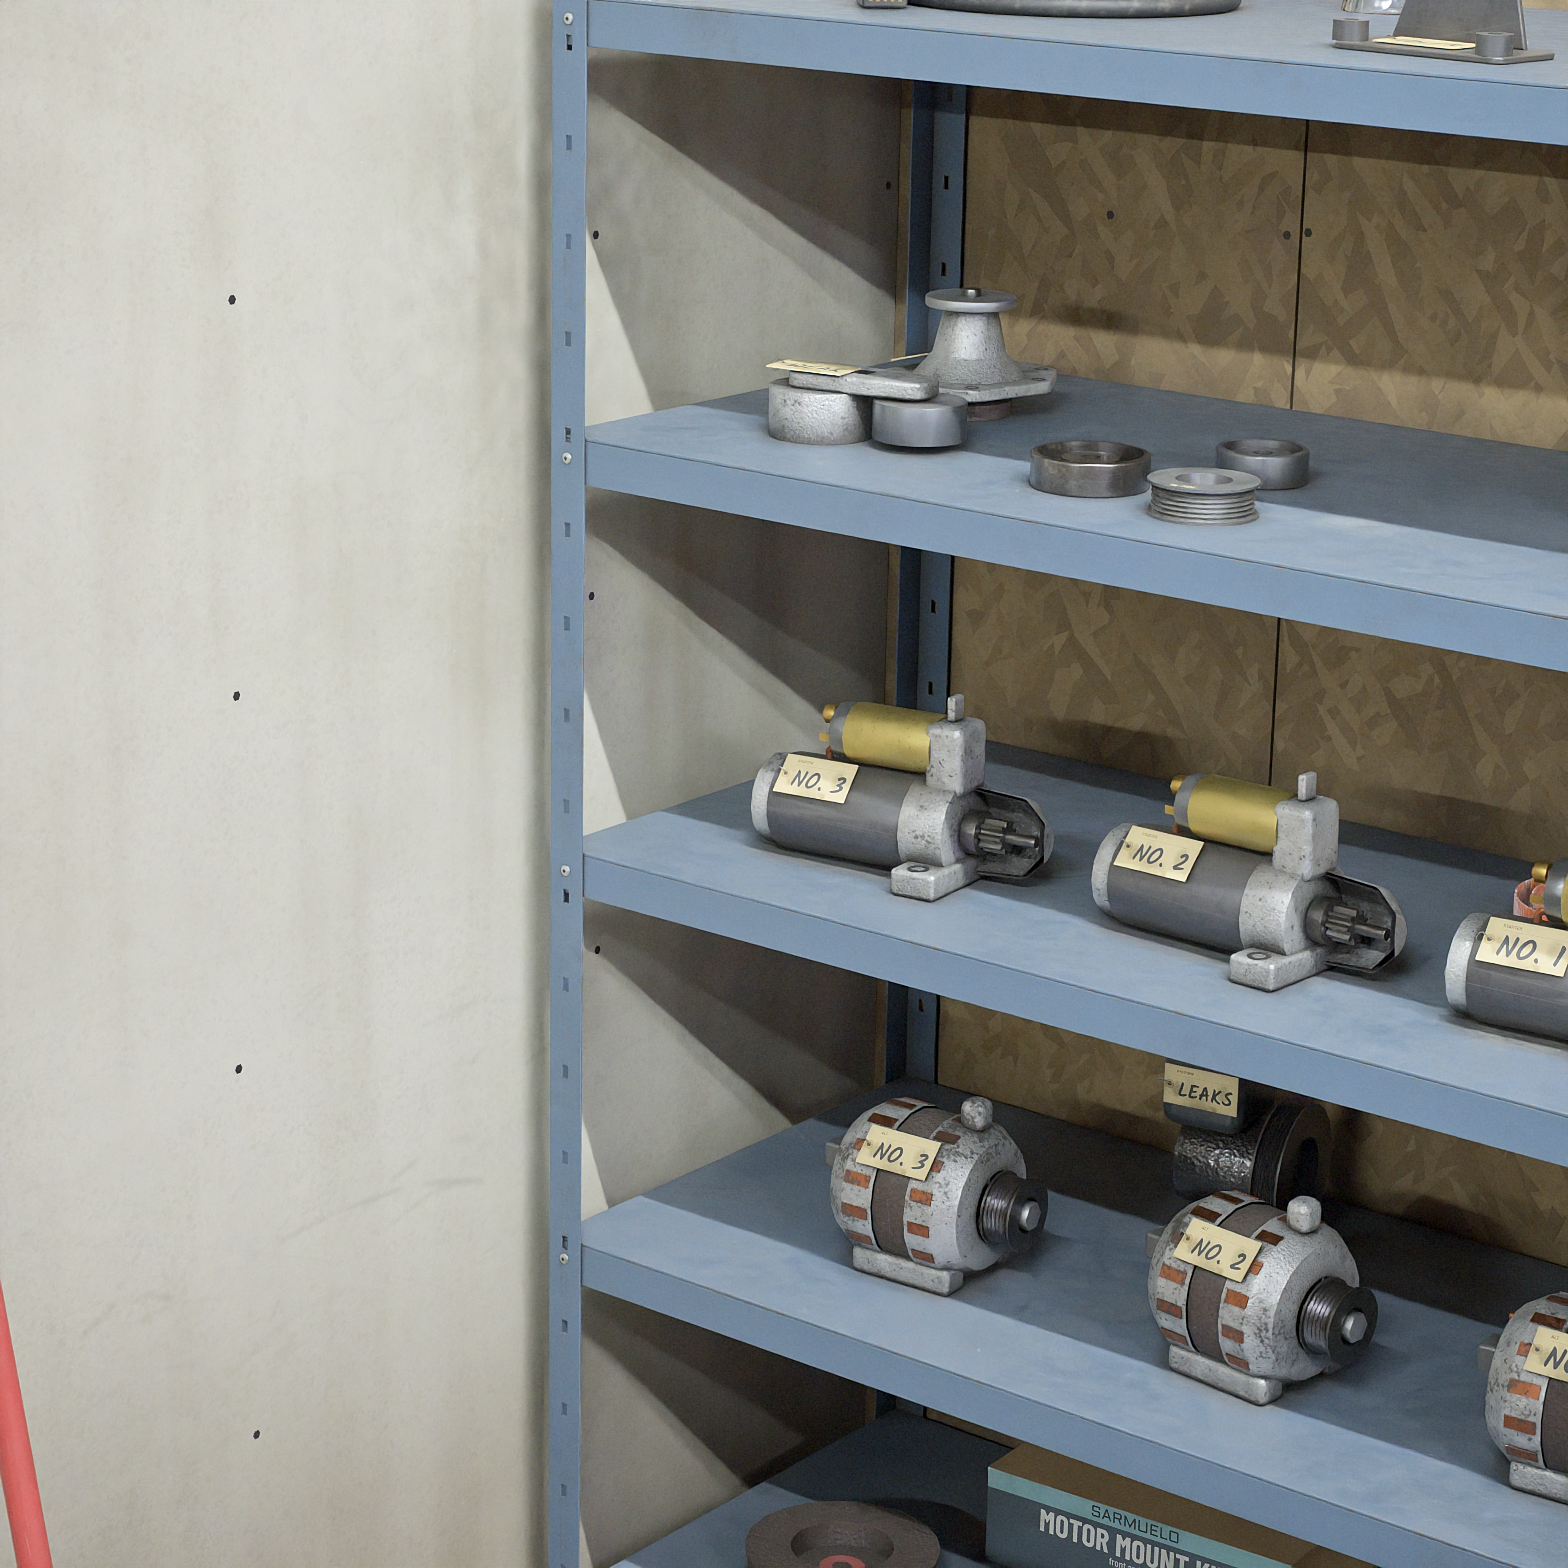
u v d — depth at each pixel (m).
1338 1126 3.314
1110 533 2.720
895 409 2.957
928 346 3.401
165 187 2.713
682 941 3.354
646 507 3.202
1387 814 3.217
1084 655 3.376
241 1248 2.983
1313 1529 2.792
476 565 3.048
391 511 2.959
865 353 3.401
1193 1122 3.201
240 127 2.759
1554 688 3.095
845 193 3.335
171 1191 2.910
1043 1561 3.361
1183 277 3.231
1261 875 2.833
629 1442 3.432
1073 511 2.785
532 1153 3.245
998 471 2.916
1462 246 3.063
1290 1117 3.185
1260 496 2.847
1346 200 3.119
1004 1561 3.386
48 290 2.646
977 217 3.349
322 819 2.963
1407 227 3.090
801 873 3.063
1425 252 3.084
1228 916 2.846
